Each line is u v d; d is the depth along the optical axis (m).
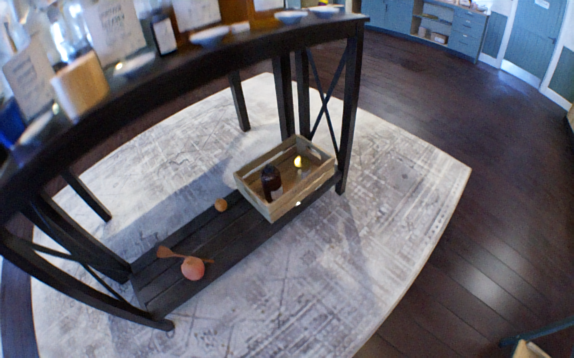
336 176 0.954
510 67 2.524
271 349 0.644
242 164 1.287
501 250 0.773
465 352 0.524
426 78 2.072
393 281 0.780
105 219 1.022
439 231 0.901
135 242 0.955
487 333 0.545
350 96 0.702
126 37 0.273
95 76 0.227
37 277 0.229
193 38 0.349
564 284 0.526
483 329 0.562
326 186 0.925
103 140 0.272
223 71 0.367
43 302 0.639
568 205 0.824
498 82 2.199
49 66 0.198
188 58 0.303
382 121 1.501
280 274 0.845
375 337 0.645
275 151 0.950
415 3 2.842
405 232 0.921
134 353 0.586
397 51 2.744
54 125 0.229
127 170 1.341
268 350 0.641
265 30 0.388
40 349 0.445
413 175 1.144
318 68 2.246
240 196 0.914
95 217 1.067
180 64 0.292
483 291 0.670
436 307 0.679
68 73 0.184
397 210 1.004
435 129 1.430
